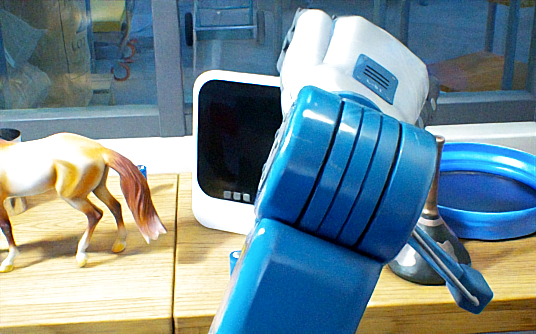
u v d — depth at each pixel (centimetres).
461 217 83.2
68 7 353.0
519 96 105.1
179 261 81.9
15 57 277.3
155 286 77.9
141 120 101.5
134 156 99.3
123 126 101.6
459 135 101.9
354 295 44.1
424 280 76.9
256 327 44.4
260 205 44.2
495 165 98.1
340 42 59.8
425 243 50.2
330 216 43.3
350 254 44.2
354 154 42.7
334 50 59.0
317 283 43.9
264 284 44.0
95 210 79.5
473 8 588.0
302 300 44.1
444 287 77.0
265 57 490.5
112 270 80.5
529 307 76.2
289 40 70.3
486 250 82.9
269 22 561.6
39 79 311.6
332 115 43.4
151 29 517.4
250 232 47.5
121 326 73.8
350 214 43.1
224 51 502.6
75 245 85.0
